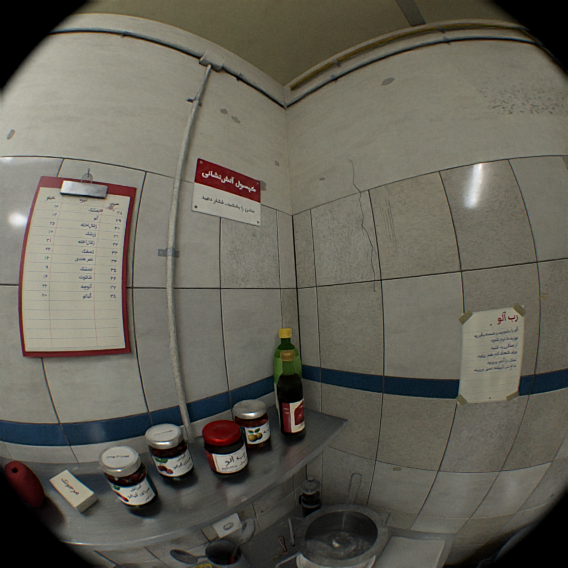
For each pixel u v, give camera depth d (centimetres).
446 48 25.8
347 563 14.2
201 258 44.5
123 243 30.9
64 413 17.3
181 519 13.5
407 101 41.2
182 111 39.8
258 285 56.4
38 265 17.7
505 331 29.2
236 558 23.7
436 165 39.2
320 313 62.0
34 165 14.2
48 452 10.4
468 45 19.2
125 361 29.6
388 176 48.1
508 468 18.2
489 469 22.5
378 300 50.5
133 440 26.3
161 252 37.2
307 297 65.4
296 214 69.1
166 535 9.6
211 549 23.4
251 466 28.7
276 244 63.0
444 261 39.8
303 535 25.1
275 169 65.8
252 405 38.3
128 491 12.5
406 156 44.2
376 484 43.8
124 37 17.6
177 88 37.5
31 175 14.3
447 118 34.7
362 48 44.5
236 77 53.9
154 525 10.4
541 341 22.1
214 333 45.1
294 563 24.0
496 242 31.2
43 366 16.7
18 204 13.1
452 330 37.9
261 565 22.6
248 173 56.7
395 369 46.3
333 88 57.8
